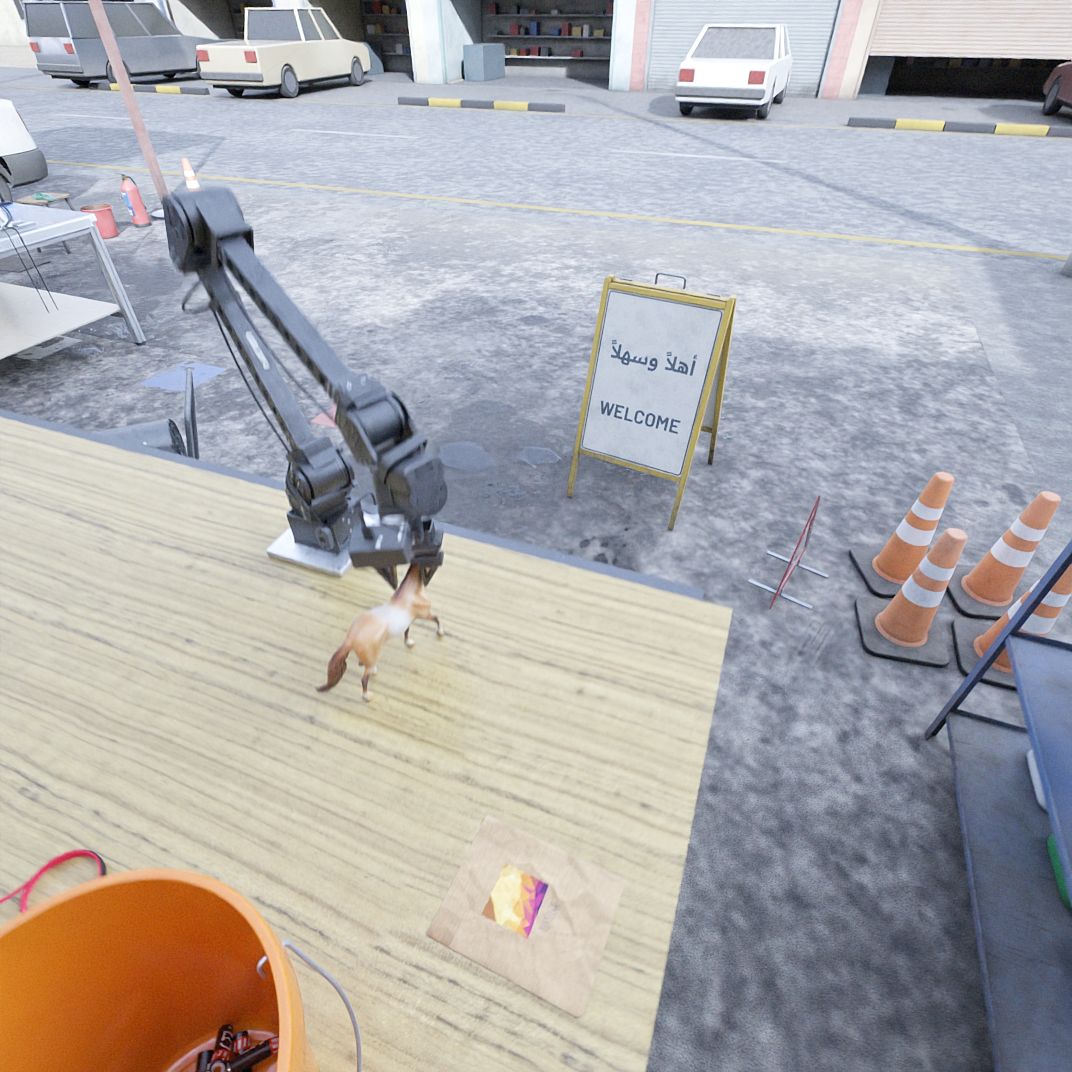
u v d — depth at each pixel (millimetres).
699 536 2538
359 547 712
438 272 5082
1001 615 2180
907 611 2019
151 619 989
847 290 4759
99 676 905
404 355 3865
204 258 899
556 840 727
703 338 2258
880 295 4677
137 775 788
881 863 1568
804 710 1910
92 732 835
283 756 808
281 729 838
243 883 691
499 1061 574
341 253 5475
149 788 775
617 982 621
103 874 690
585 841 726
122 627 976
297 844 723
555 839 727
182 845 722
